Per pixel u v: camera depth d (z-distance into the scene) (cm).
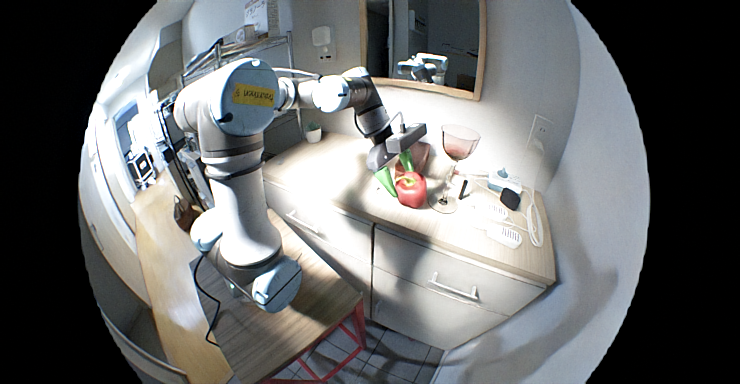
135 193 225.9
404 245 45.2
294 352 29.7
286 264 25.0
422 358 88.8
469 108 52.0
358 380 80.8
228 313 34.1
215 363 74.2
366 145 73.0
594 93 16.9
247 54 79.1
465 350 65.0
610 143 14.3
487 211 42.7
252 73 13.3
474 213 45.1
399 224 43.5
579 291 18.8
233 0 55.1
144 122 205.4
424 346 94.5
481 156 58.7
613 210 13.6
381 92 63.7
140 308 76.7
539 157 46.4
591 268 17.4
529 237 37.7
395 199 49.8
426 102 58.2
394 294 63.3
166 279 114.6
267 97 15.9
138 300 73.5
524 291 33.2
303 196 55.9
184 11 61.5
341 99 29.0
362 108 38.3
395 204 48.4
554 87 31.4
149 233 154.4
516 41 30.8
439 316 58.4
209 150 14.9
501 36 32.6
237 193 18.2
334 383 79.0
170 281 114.3
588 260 19.4
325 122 84.0
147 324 70.1
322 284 41.7
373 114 38.2
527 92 38.3
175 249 142.7
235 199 18.3
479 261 37.2
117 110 109.8
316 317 35.8
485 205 43.9
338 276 43.3
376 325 107.3
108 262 41.0
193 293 111.8
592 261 17.8
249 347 29.0
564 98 30.8
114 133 127.1
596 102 17.1
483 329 50.8
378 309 72.2
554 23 16.6
